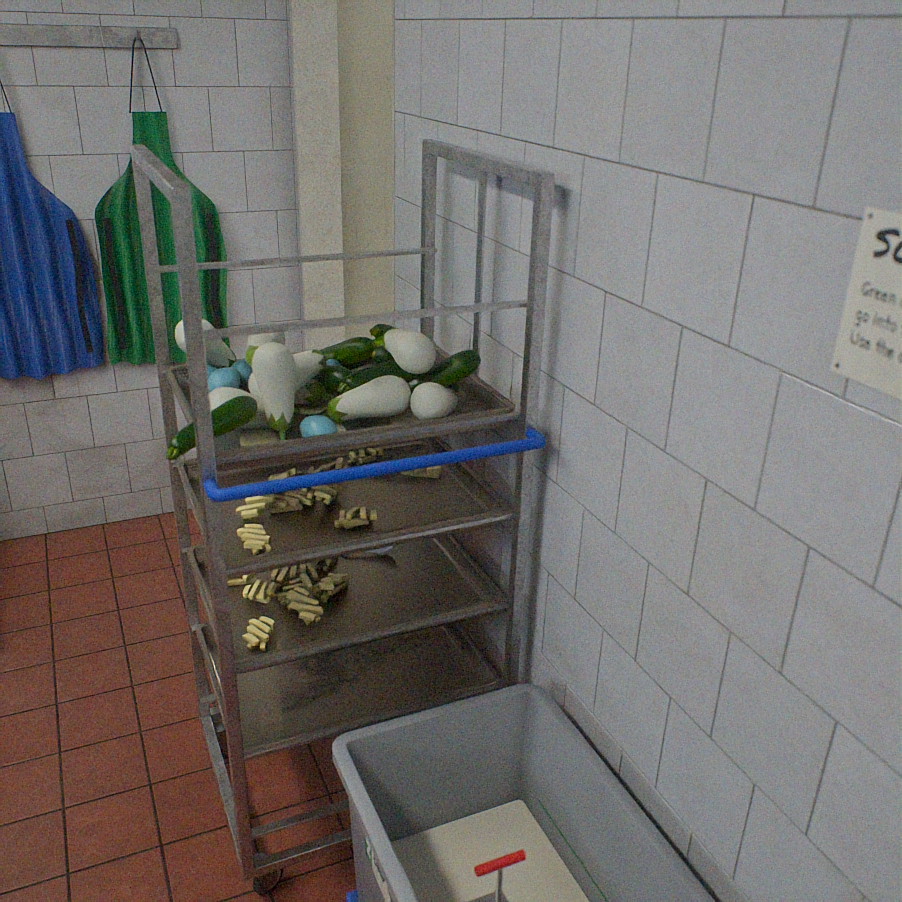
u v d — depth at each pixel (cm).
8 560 312.8
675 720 147.8
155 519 341.4
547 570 182.0
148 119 286.2
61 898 192.5
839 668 112.4
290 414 160.3
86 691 252.4
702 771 142.9
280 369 156.6
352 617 187.2
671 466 138.2
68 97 277.1
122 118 285.5
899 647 103.3
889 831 108.9
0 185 274.5
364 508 179.3
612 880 156.8
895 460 99.9
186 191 126.3
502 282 180.9
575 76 146.0
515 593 183.0
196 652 216.5
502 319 183.4
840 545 109.2
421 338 165.6
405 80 210.8
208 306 316.9
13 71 268.6
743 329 119.0
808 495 112.8
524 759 183.0
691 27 119.4
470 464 197.8
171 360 320.3
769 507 119.6
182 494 198.5
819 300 106.4
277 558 160.5
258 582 191.8
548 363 168.7
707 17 116.5
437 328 215.9
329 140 308.5
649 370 139.6
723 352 123.3
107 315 301.8
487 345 191.8
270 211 316.0
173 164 294.7
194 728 240.2
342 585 194.9
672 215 128.9
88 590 297.5
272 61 296.6
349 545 165.2
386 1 303.6
